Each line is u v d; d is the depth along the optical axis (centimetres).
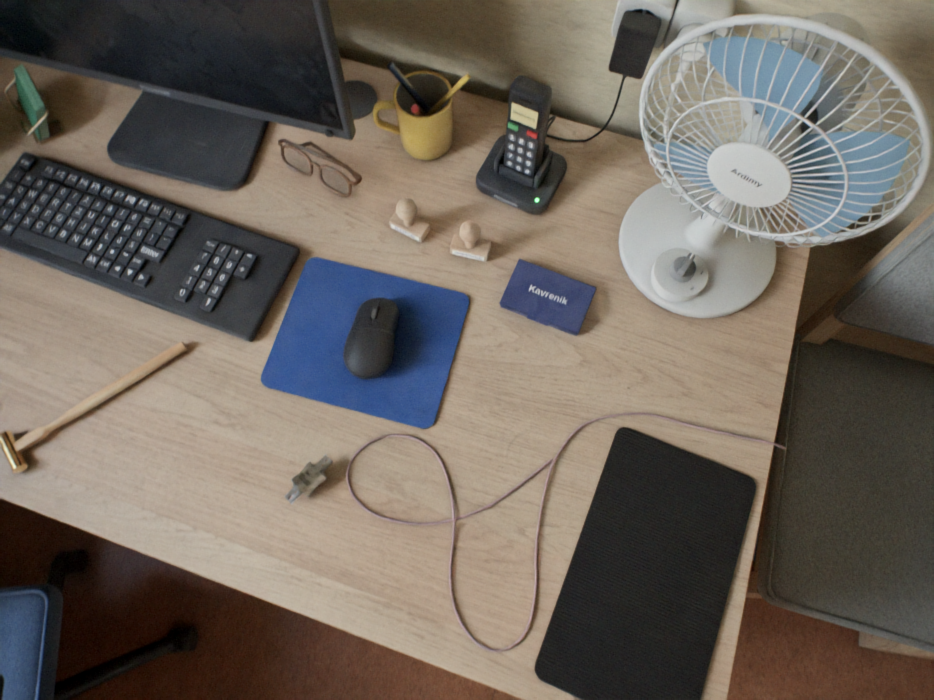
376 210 89.0
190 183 90.1
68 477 76.6
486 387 80.2
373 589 72.2
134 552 145.1
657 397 79.7
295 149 87.7
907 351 127.7
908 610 95.8
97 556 144.8
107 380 80.7
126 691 135.5
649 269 83.5
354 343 78.2
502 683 69.0
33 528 146.9
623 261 85.2
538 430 78.4
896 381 107.5
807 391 107.4
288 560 73.3
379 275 85.1
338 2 92.8
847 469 103.1
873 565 97.8
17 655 96.3
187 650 134.9
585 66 88.4
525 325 83.1
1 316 83.7
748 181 59.6
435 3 87.1
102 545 145.6
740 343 82.1
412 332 82.4
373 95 95.3
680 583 72.0
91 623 140.0
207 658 137.6
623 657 69.5
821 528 100.0
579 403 79.5
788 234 63.3
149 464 77.1
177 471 76.8
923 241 82.9
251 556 73.5
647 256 83.9
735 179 60.5
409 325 82.7
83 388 80.4
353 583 72.5
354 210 89.0
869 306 96.2
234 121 92.7
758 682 135.7
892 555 98.6
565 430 78.3
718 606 71.2
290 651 138.0
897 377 107.7
